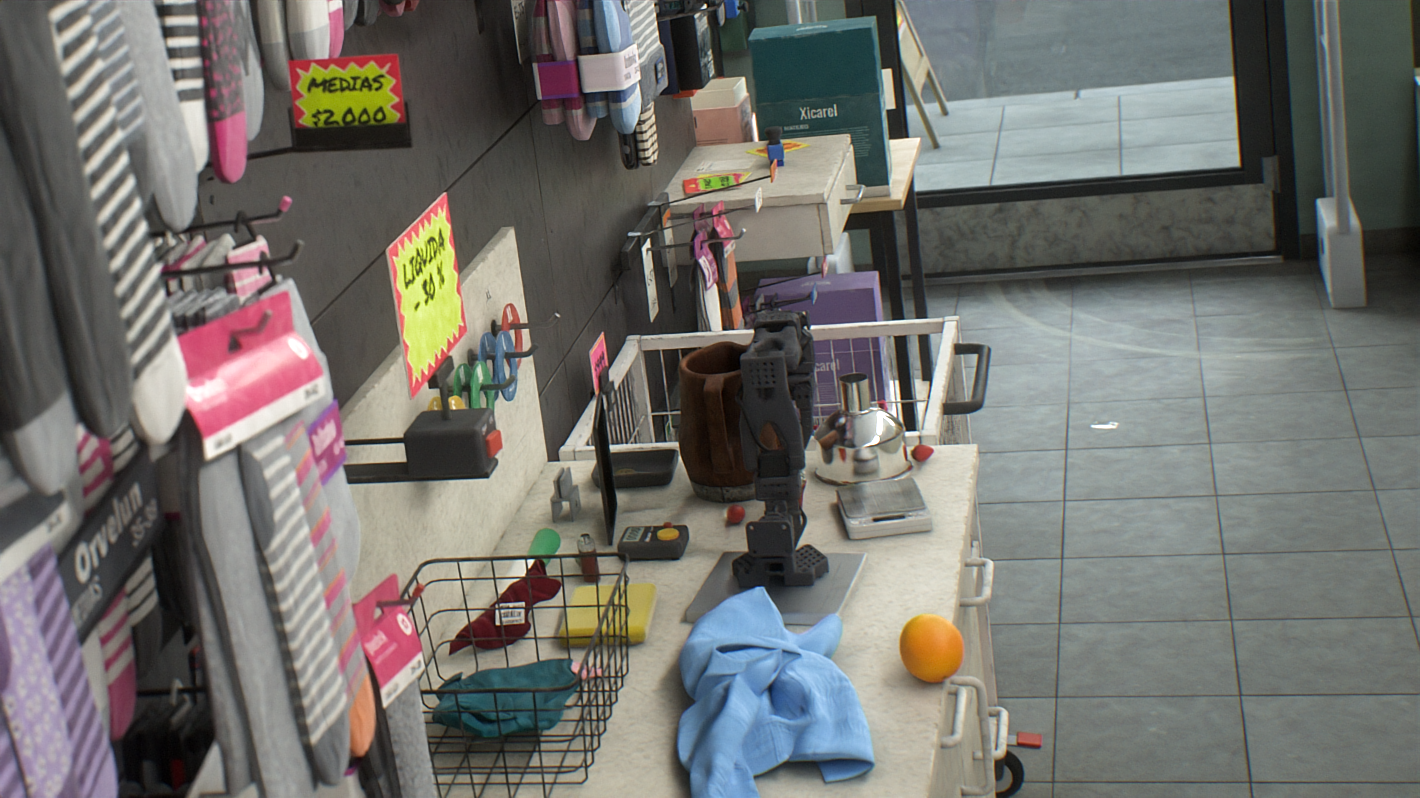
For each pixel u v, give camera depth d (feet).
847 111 14.770
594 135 12.193
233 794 4.969
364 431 8.196
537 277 10.859
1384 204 19.947
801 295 15.326
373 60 6.444
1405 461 15.672
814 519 9.425
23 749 4.443
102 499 5.225
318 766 5.196
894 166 15.571
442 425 7.596
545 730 7.978
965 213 21.019
